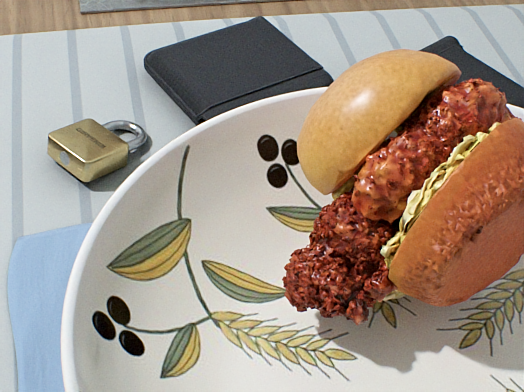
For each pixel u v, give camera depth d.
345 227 0.402
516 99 0.578
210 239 0.452
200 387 0.399
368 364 0.422
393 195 0.394
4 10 0.680
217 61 0.587
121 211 0.417
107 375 0.364
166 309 0.417
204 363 0.410
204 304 0.432
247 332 0.430
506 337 0.438
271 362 0.418
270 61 0.590
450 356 0.428
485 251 0.395
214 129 0.463
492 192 0.375
